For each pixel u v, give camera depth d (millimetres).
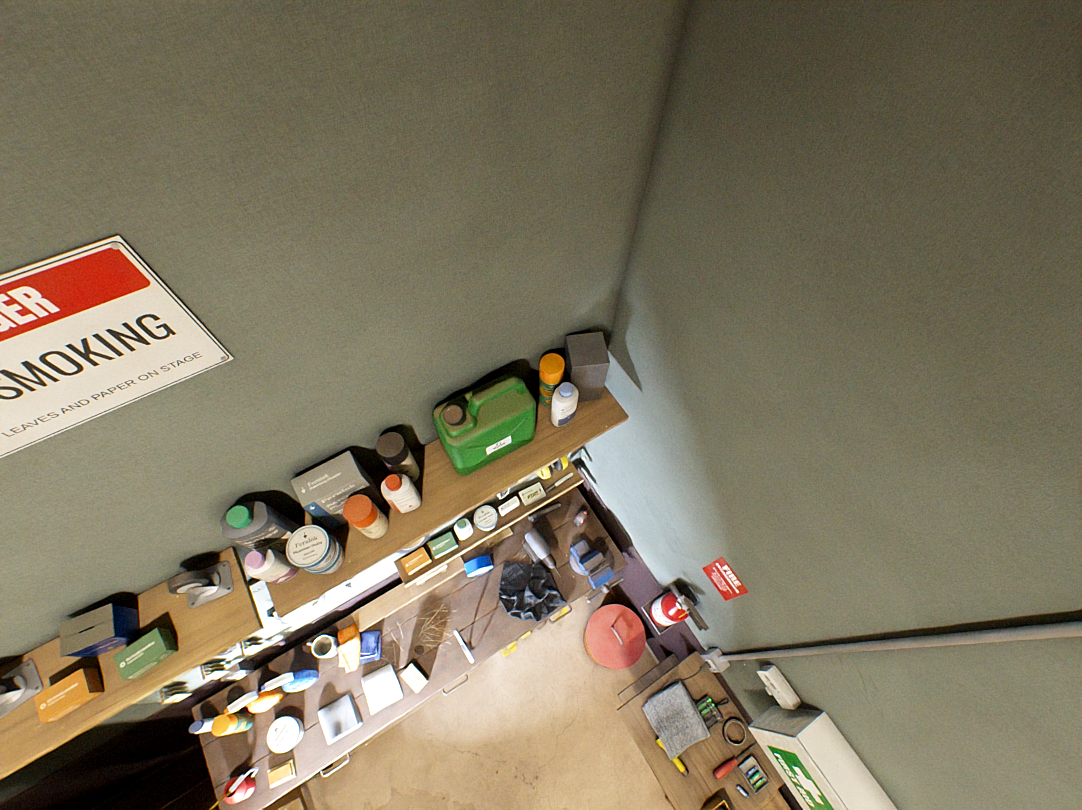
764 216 827
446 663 2144
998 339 614
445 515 1336
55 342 647
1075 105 468
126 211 579
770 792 1969
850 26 595
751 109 757
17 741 1083
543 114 781
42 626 1114
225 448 984
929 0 522
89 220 566
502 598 2261
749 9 689
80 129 502
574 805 2655
